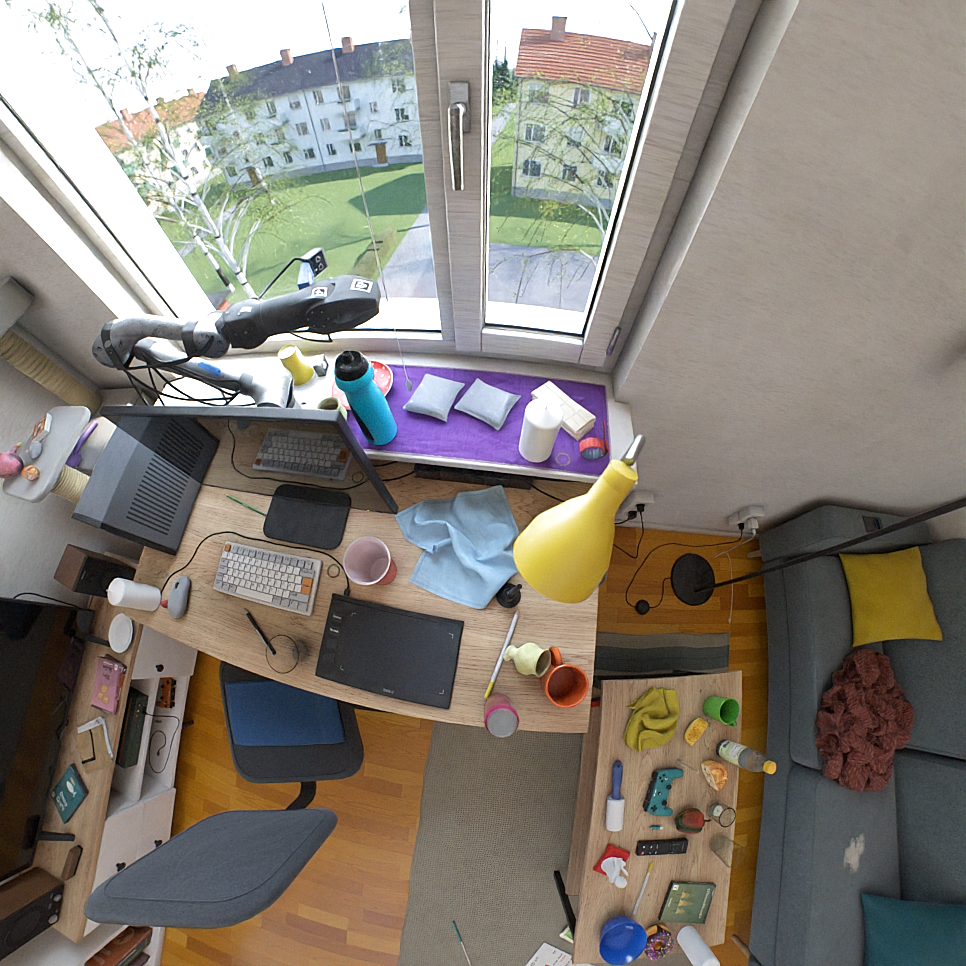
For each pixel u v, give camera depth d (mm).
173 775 862
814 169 235
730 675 874
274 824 481
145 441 464
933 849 450
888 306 345
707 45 190
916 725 655
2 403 524
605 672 1261
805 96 177
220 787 961
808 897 515
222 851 364
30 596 628
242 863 338
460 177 372
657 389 705
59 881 407
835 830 588
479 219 470
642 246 468
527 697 614
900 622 751
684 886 577
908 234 245
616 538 1509
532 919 796
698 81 226
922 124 149
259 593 661
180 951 595
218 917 231
